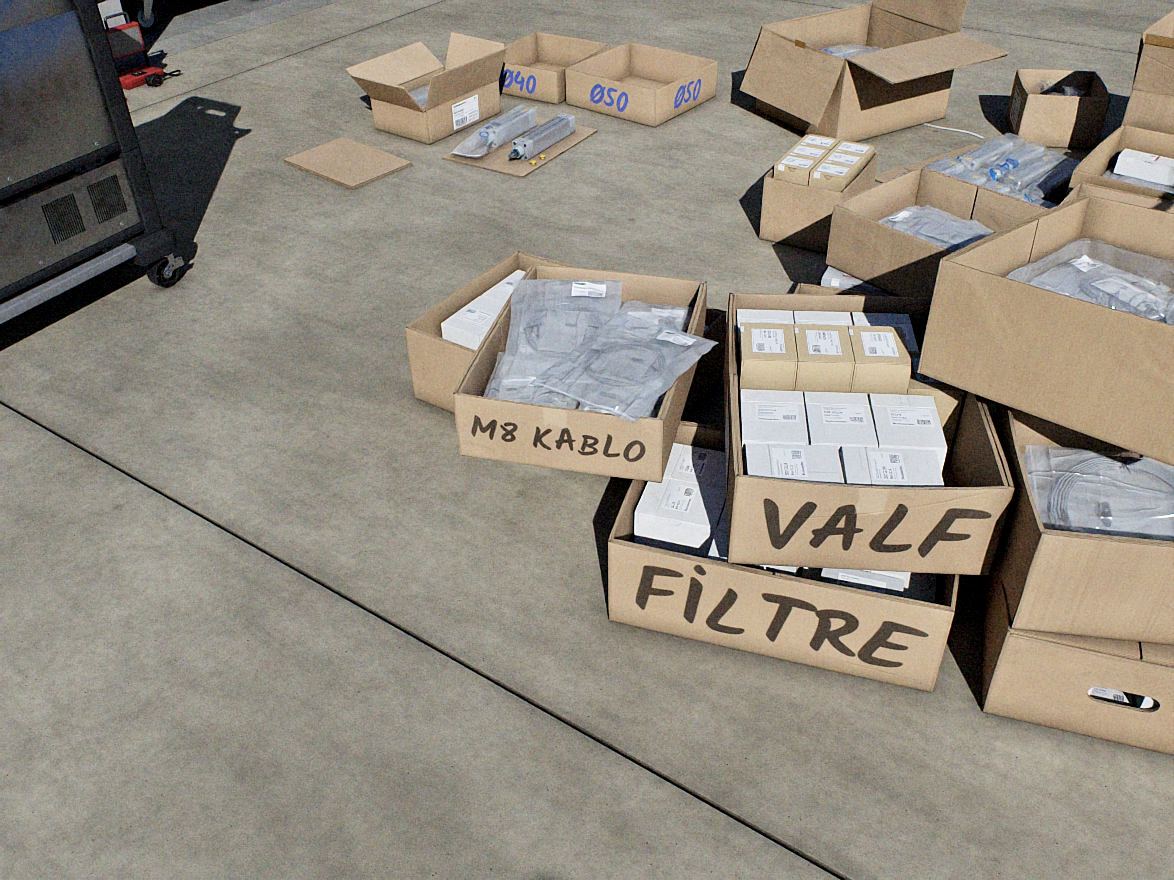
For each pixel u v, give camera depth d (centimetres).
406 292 253.0
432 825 138.4
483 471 197.6
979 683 155.3
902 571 149.6
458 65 350.7
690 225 278.8
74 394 221.0
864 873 131.8
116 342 237.4
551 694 155.3
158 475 198.6
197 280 260.1
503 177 306.6
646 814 139.1
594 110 347.4
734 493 143.7
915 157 312.0
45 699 156.5
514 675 158.3
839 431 153.9
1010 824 136.8
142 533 185.6
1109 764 143.7
